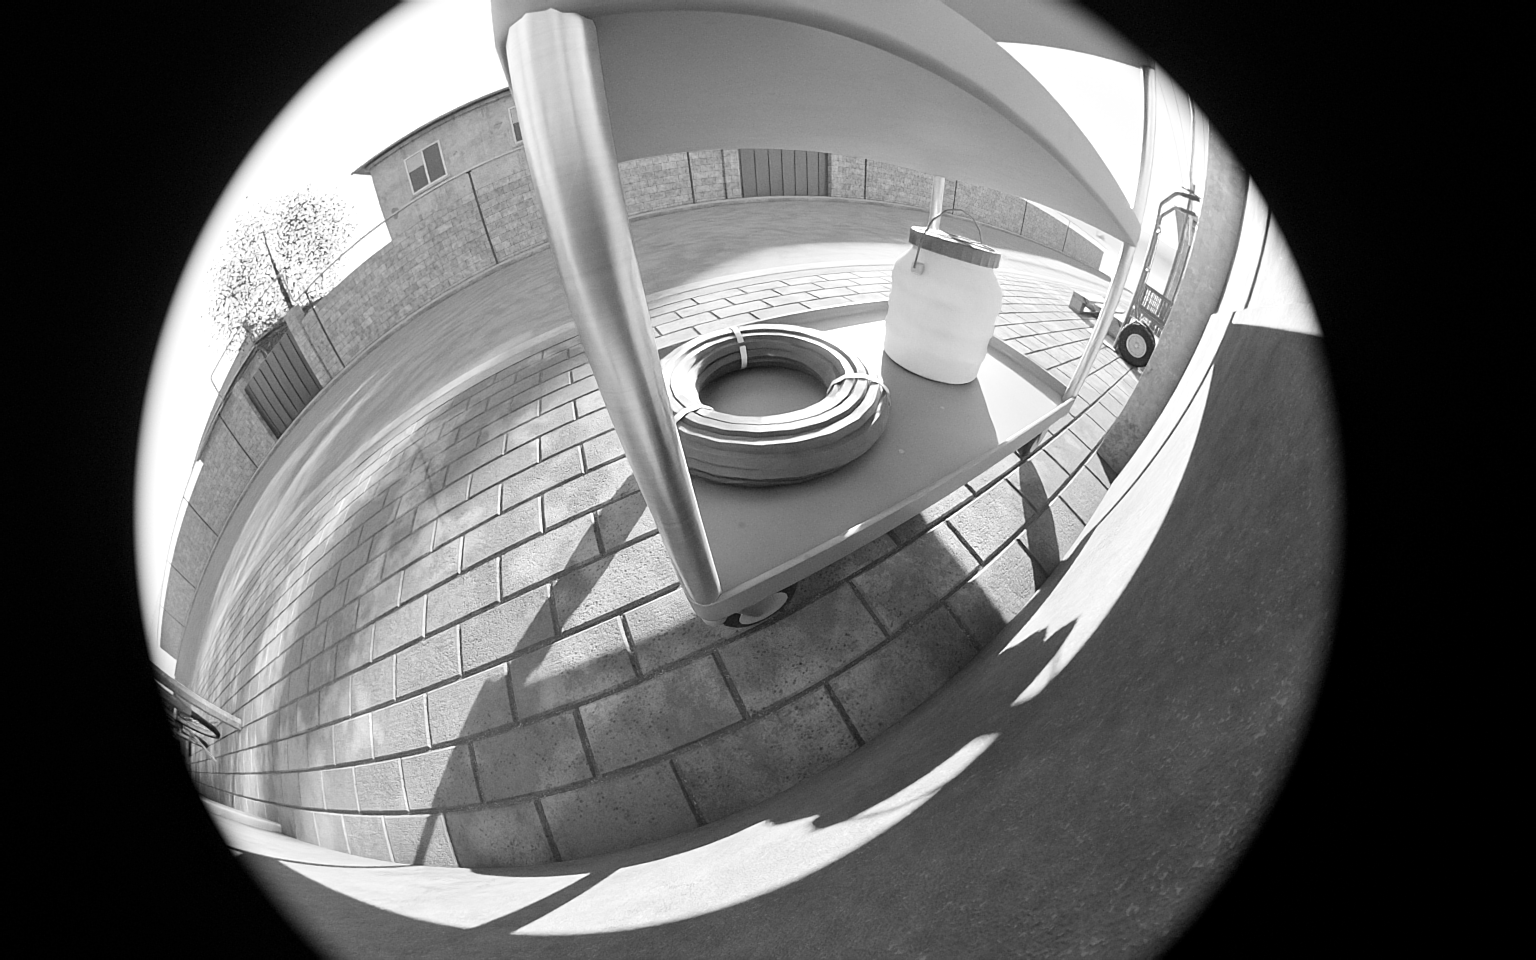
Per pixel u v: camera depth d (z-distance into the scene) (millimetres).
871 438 333
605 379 106
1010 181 207
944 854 53
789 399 439
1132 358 907
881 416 338
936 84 51
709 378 450
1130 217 112
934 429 390
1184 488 86
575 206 59
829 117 141
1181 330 213
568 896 112
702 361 424
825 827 129
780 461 305
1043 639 174
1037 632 203
